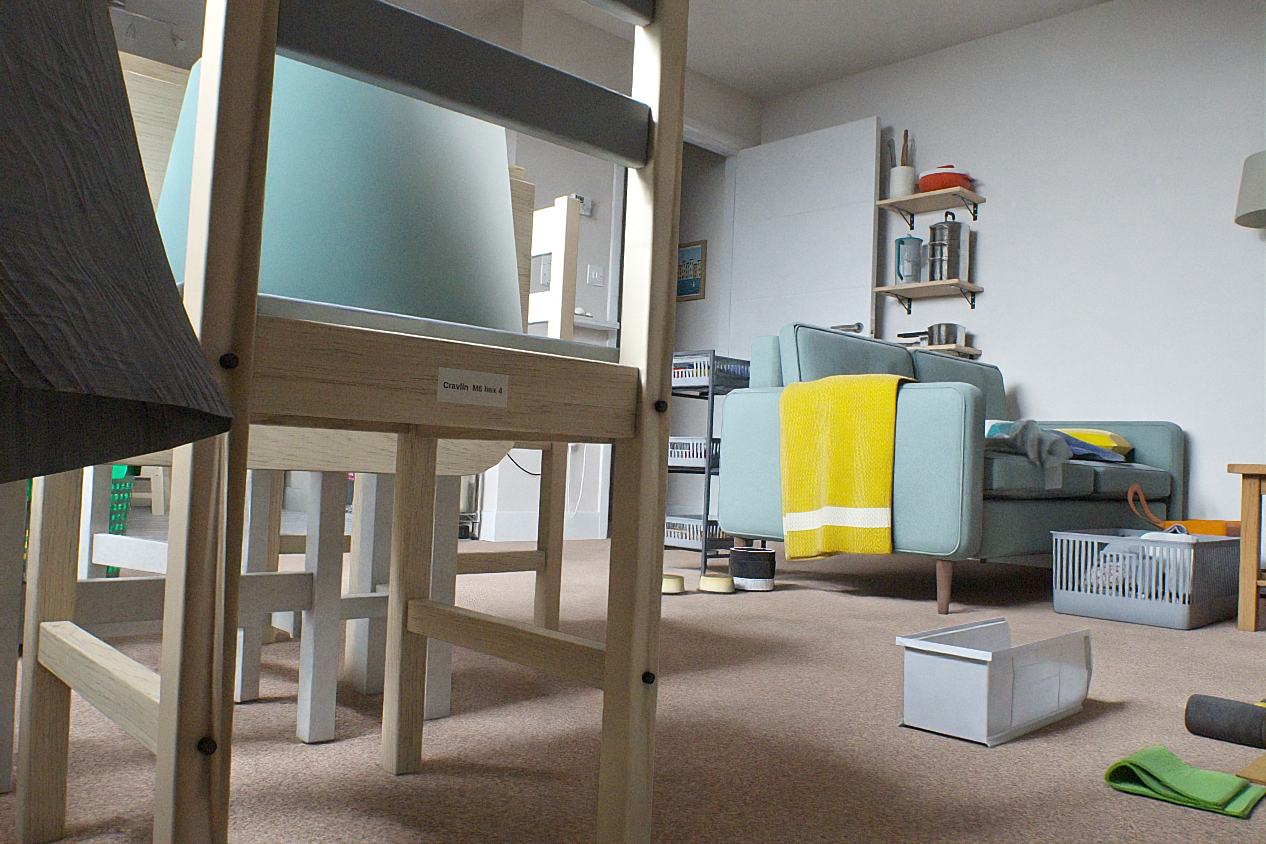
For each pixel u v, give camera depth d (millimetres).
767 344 3085
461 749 1169
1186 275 3715
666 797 1034
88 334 315
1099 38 4006
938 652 1327
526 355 737
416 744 1076
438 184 762
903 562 3992
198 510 564
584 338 4452
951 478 2470
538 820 949
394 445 1184
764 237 5014
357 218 722
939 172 4264
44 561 824
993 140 4329
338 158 725
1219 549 2537
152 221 383
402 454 1084
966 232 4255
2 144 293
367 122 736
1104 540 2534
